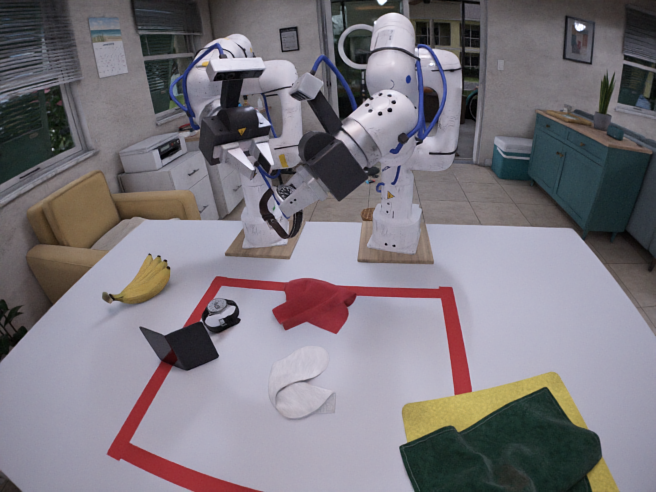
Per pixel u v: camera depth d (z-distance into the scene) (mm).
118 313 643
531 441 319
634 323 449
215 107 456
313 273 737
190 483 326
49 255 1139
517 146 2700
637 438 265
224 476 340
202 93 449
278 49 3017
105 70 1684
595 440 272
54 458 318
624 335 434
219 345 560
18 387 426
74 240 1319
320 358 520
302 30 2866
